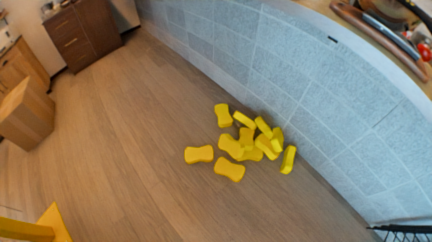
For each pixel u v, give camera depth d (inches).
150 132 49.53
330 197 39.73
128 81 61.80
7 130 29.87
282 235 35.17
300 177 43.14
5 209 27.03
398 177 21.70
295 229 35.74
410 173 18.86
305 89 32.75
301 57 28.83
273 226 36.44
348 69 22.36
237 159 44.62
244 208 38.94
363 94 22.31
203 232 35.62
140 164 44.02
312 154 42.15
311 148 41.27
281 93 39.23
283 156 46.48
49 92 59.46
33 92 39.36
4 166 36.39
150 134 49.16
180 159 45.36
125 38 82.65
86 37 57.91
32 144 42.36
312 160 43.42
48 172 39.40
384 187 25.72
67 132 48.32
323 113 32.20
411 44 9.24
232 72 49.74
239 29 36.48
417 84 7.67
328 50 23.45
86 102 56.03
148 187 40.79
